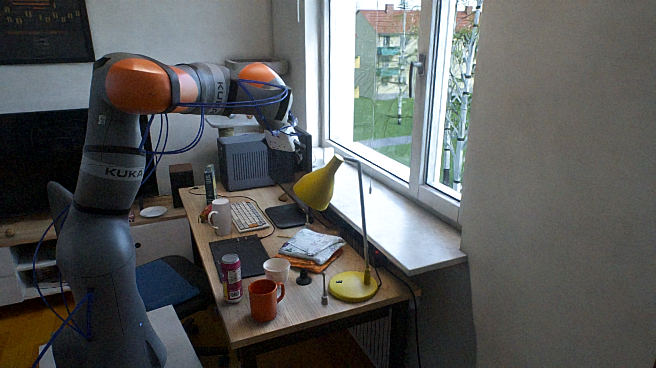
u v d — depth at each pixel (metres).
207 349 2.043
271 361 2.104
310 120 2.511
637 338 0.909
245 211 1.936
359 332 1.987
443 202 1.555
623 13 0.844
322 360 2.111
